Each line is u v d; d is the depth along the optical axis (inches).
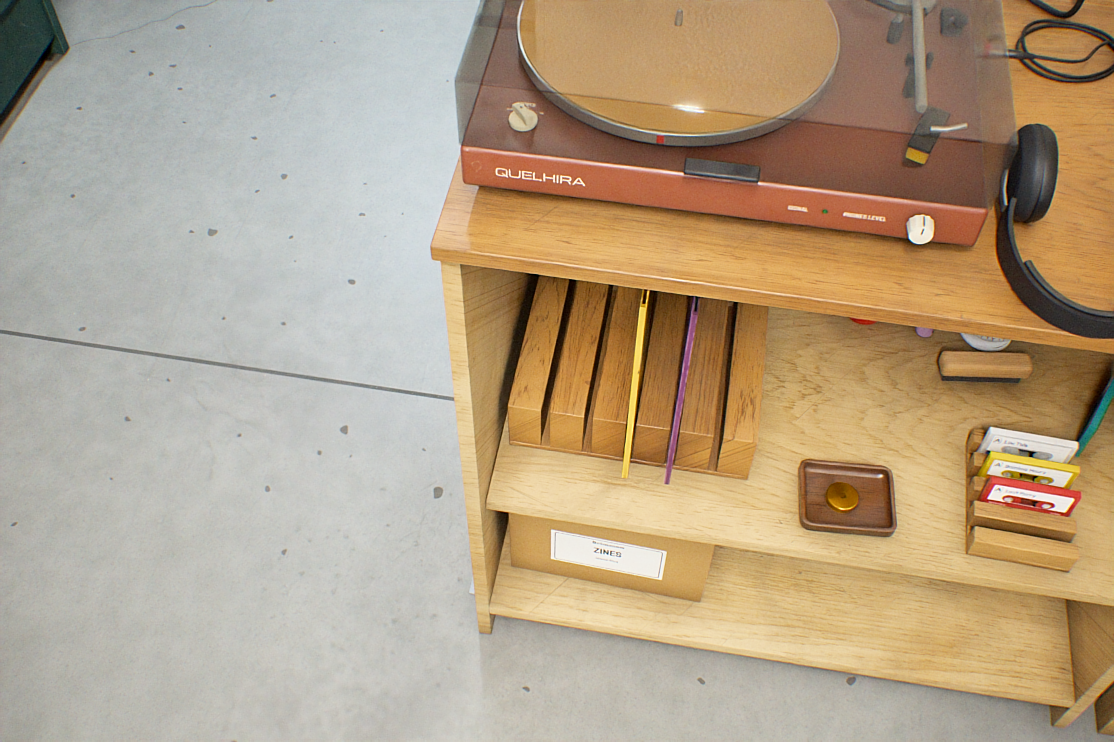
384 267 79.79
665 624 60.52
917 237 36.75
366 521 67.94
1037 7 46.48
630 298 57.04
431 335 76.27
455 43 94.38
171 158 86.08
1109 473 55.07
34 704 61.14
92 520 67.80
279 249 80.70
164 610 64.45
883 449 55.78
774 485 54.53
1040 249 38.55
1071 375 58.54
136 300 77.84
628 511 53.63
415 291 78.52
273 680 62.10
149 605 64.62
